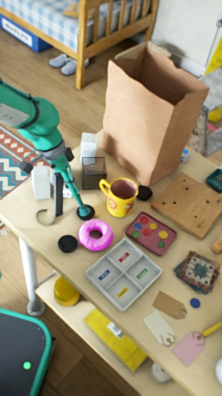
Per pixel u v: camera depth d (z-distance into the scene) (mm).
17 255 2000
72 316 1505
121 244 1105
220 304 1023
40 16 2720
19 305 1836
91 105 2814
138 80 1230
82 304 1539
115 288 1020
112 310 984
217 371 901
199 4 2825
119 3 2828
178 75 1097
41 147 885
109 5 2600
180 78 1101
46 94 2843
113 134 1251
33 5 2711
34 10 2725
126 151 1236
